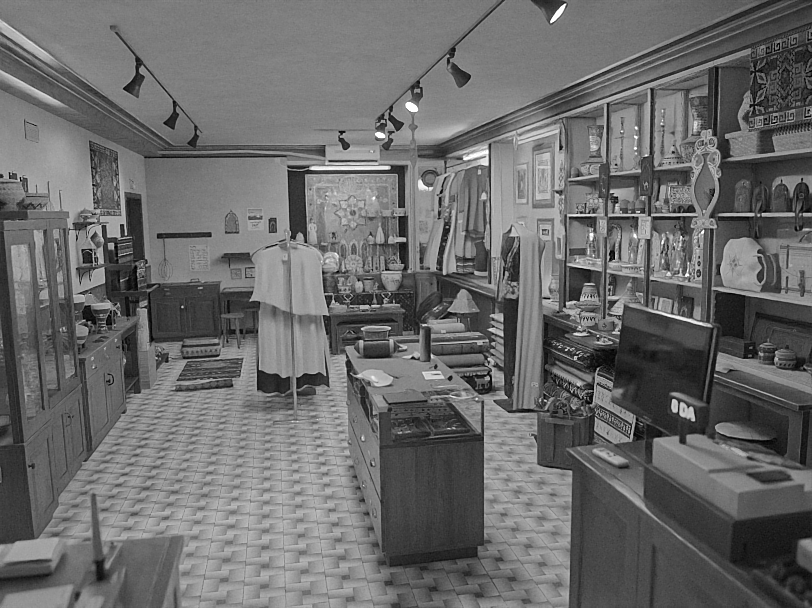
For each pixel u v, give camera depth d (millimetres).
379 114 7316
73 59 4483
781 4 3422
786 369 3728
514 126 7725
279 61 4722
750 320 4281
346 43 4266
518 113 7217
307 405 6431
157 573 1685
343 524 3924
